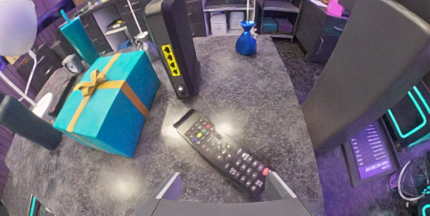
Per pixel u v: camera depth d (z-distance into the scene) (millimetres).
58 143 253
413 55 73
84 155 238
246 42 357
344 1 240
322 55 1313
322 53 1291
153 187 205
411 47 72
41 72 1170
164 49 202
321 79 292
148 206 60
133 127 242
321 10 994
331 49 1230
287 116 265
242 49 371
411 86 106
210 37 460
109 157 237
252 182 184
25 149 240
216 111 284
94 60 437
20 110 149
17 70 877
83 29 350
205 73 352
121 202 187
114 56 270
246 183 183
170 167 225
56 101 330
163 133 264
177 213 58
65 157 233
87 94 190
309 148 222
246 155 210
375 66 137
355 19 157
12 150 232
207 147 220
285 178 199
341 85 223
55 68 1417
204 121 249
